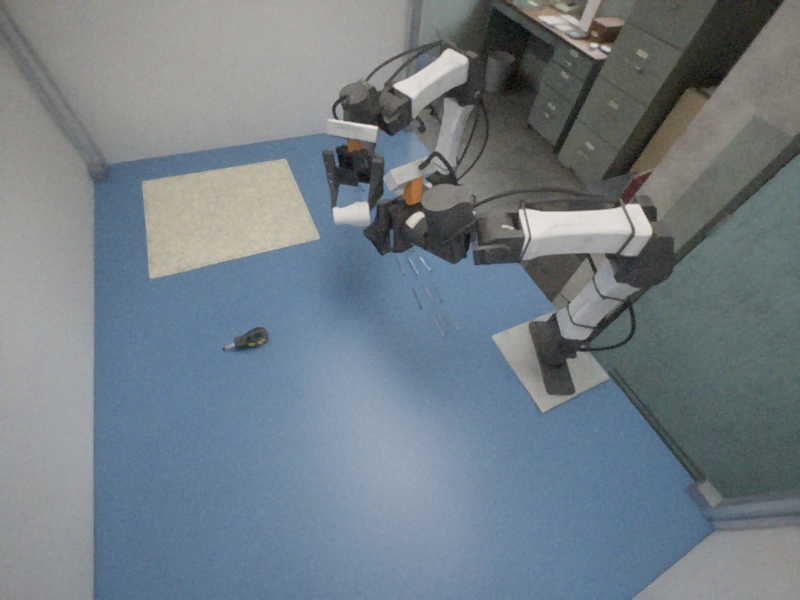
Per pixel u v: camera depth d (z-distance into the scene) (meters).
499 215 0.546
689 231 1.111
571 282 1.613
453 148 1.000
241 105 1.178
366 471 0.711
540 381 0.858
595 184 1.697
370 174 0.751
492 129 3.253
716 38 2.067
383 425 0.767
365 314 0.923
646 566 0.670
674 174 1.102
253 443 0.718
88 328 0.798
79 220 0.920
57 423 0.609
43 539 0.508
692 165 1.051
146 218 1.024
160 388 0.760
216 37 1.015
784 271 0.934
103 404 0.730
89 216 0.984
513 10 3.036
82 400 0.695
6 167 0.696
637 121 2.377
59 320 0.705
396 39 1.227
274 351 0.837
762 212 0.939
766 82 0.861
